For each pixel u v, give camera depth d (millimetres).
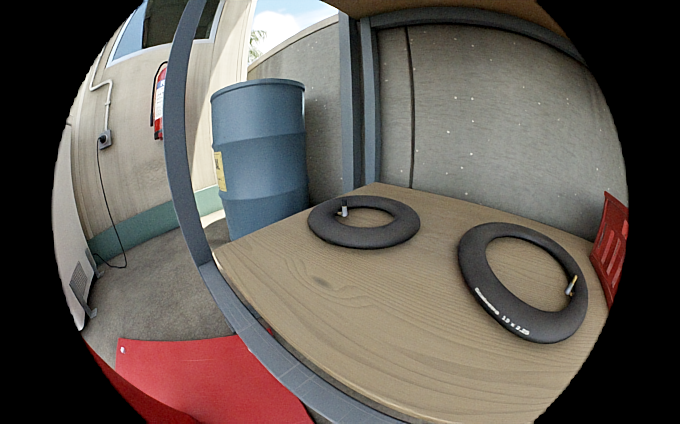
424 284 209
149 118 523
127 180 507
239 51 773
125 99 333
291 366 132
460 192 526
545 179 310
